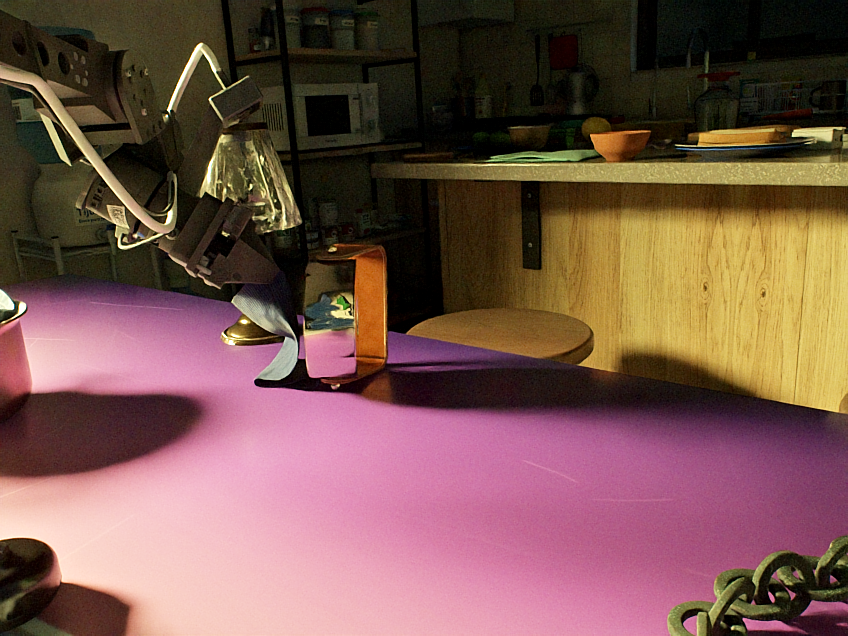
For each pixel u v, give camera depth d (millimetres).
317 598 394
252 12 2942
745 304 1251
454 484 506
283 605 390
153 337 908
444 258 1668
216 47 2843
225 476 537
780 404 604
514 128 1459
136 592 408
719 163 1030
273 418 637
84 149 498
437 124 3517
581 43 3416
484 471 522
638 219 1341
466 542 437
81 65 544
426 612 378
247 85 643
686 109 3213
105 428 637
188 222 622
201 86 2817
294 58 2890
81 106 562
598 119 1701
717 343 1299
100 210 630
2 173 2336
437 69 3813
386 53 3052
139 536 464
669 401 624
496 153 1561
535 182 1458
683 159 1122
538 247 1490
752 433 556
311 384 707
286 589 403
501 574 405
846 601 367
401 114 3658
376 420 620
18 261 2374
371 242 3134
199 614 386
